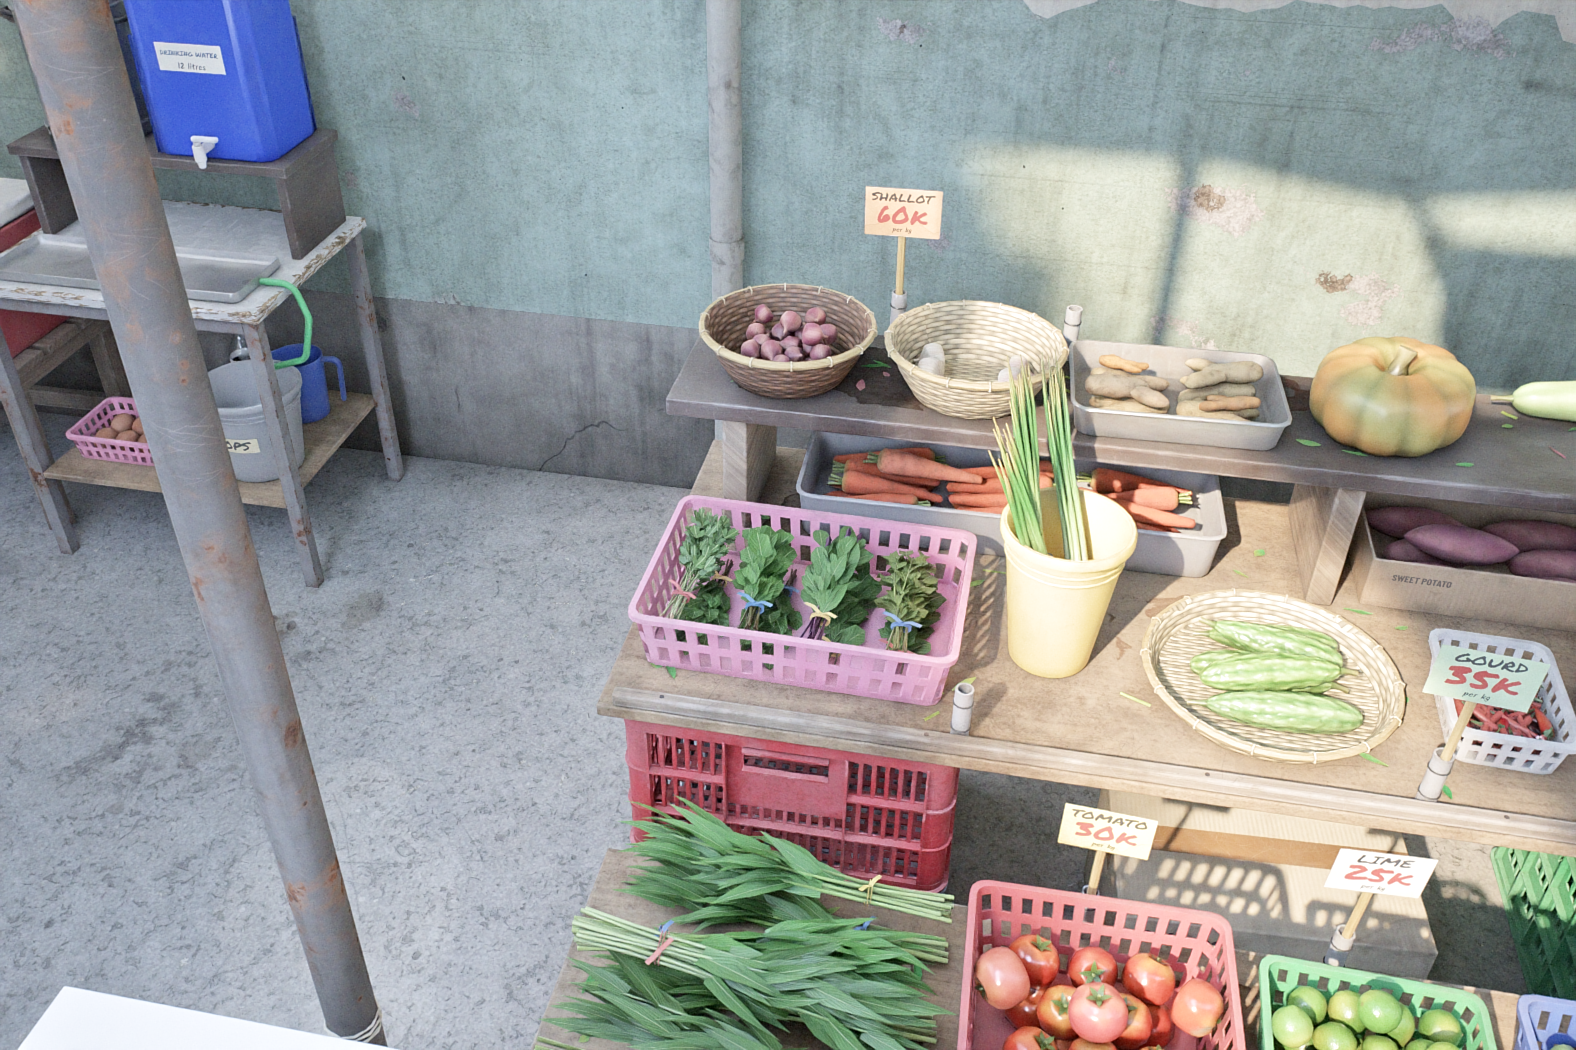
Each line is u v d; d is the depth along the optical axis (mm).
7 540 2966
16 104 2913
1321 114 2413
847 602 1682
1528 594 1733
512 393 3096
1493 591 1741
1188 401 1733
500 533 3005
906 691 1617
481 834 2298
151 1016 1167
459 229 2879
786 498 1982
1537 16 2258
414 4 2617
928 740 1556
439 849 2271
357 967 1232
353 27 2668
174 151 2572
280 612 2774
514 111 2703
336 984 1223
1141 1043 1455
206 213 2834
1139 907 1530
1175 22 2372
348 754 2448
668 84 2611
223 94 2484
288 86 2568
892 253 2721
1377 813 1488
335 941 1194
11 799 2352
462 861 2250
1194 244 2592
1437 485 1646
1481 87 2337
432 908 2172
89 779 2392
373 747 2463
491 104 2704
